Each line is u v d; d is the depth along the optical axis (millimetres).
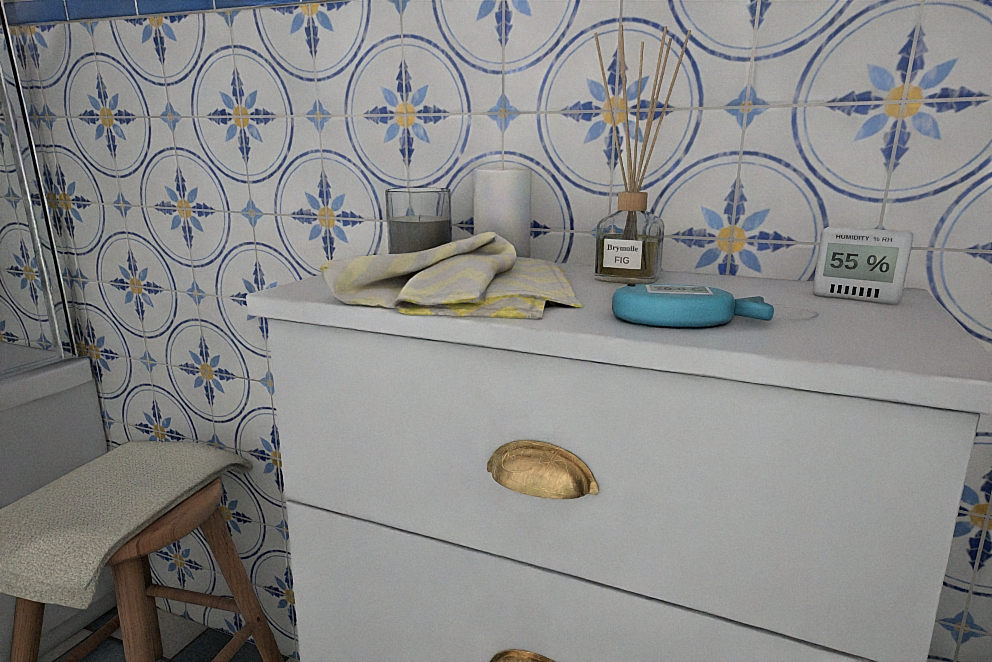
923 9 607
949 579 727
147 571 1134
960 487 436
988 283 641
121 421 1252
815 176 675
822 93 654
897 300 589
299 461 680
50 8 1037
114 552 828
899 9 614
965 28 599
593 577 570
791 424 468
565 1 728
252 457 1133
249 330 1057
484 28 773
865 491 460
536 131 780
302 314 610
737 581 517
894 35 620
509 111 787
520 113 782
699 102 700
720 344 477
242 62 924
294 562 724
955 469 434
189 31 947
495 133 801
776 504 488
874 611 480
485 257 616
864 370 429
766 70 668
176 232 1064
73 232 1163
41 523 849
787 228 698
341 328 612
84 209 1136
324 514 686
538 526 580
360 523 668
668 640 556
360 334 604
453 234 861
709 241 733
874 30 625
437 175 848
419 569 652
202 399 1145
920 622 469
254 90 929
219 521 1024
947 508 442
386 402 613
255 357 1067
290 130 922
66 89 1076
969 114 613
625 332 507
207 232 1037
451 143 828
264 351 1056
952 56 608
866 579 476
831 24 637
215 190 1007
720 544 514
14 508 887
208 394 1136
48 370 1159
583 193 776
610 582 565
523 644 622
